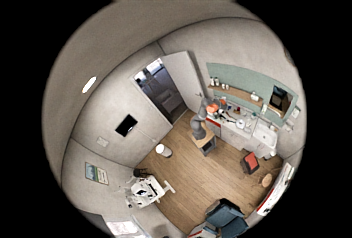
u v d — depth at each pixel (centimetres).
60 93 10.0
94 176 100.0
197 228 66.8
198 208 123.2
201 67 145.8
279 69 27.8
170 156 245.4
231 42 62.1
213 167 177.2
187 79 182.6
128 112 191.9
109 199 82.2
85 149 131.5
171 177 205.7
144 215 100.4
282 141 67.2
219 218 59.7
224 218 54.7
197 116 121.2
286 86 29.0
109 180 132.4
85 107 116.3
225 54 86.4
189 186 172.2
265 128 97.7
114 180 146.9
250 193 85.0
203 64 135.7
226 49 77.8
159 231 62.3
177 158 233.8
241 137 122.6
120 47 42.8
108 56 40.6
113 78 137.4
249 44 43.8
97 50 18.9
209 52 103.7
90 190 60.9
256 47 38.6
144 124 233.6
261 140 90.6
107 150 185.9
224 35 59.5
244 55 63.6
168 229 77.9
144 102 207.8
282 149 68.8
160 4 9.0
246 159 112.9
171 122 322.6
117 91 155.5
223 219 53.8
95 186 81.2
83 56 12.3
